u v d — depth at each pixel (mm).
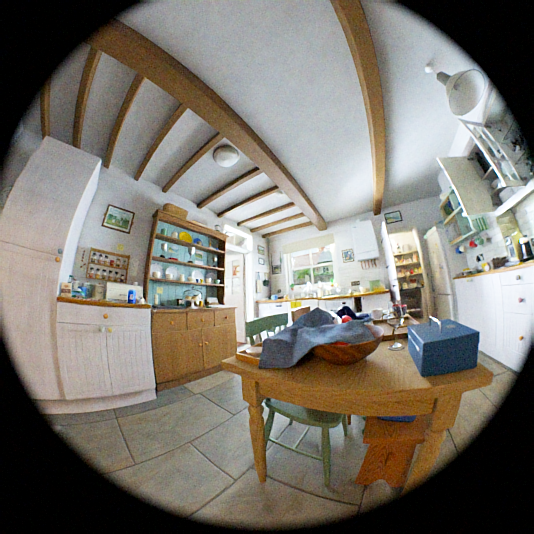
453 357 175
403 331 540
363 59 510
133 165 1399
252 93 915
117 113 762
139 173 1477
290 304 2759
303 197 2157
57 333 439
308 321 862
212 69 683
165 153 1371
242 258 3466
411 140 1150
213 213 2703
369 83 668
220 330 1844
